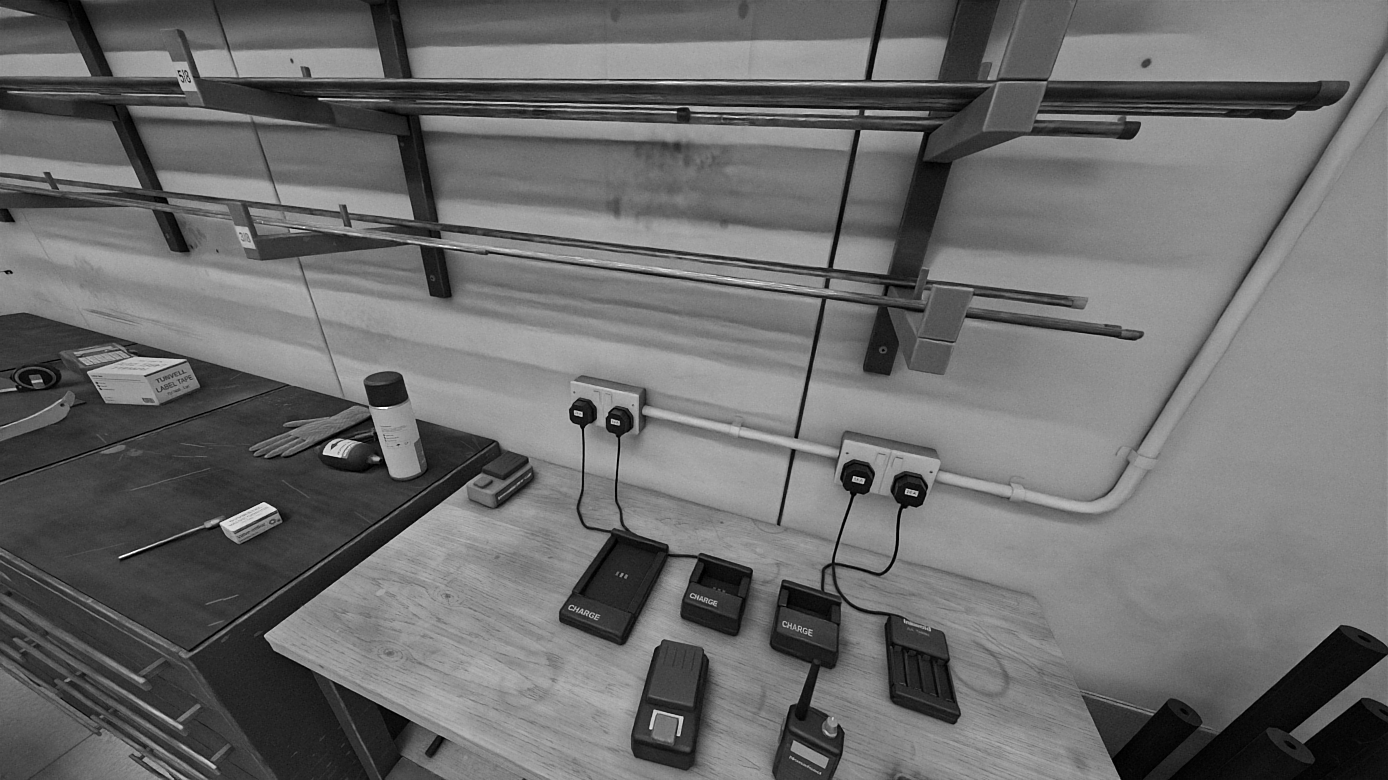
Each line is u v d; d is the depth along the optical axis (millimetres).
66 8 884
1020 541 715
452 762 813
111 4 873
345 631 605
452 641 602
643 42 600
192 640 557
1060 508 650
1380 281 467
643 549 754
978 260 577
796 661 609
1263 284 480
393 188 834
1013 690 592
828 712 552
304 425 1001
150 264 1199
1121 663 745
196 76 501
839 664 609
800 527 848
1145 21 447
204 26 822
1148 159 486
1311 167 450
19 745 1182
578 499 886
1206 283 513
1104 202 513
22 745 1182
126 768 1153
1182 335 539
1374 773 450
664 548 738
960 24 476
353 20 723
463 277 867
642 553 750
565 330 839
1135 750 640
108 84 638
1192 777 626
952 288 338
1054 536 693
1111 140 490
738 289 697
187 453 899
